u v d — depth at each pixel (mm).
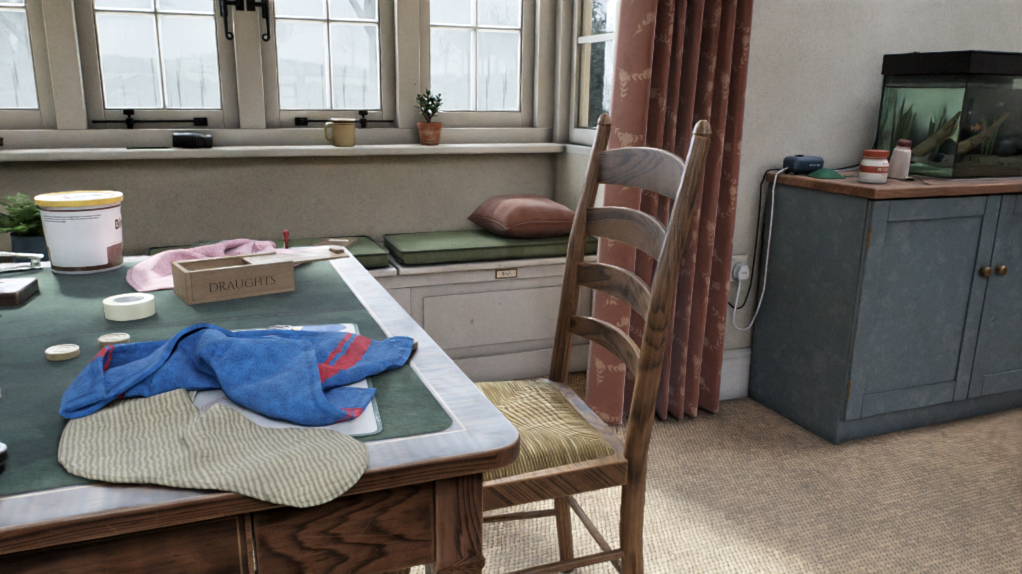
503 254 2586
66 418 627
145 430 597
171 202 2606
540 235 2672
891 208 2076
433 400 676
